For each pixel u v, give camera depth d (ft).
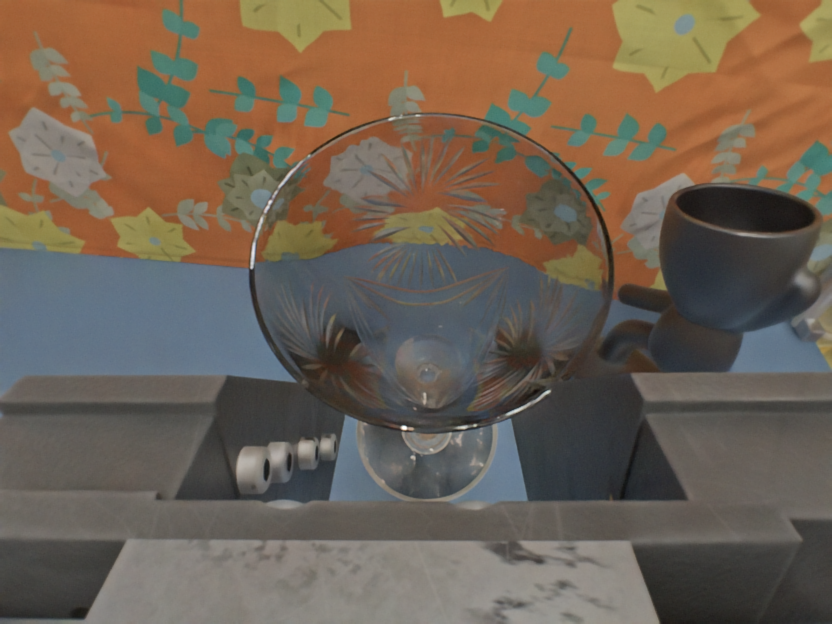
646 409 0.200
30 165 1.608
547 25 1.296
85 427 0.200
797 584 0.177
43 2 1.275
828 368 1.870
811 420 0.196
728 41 1.313
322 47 1.344
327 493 0.428
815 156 1.537
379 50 1.347
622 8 1.264
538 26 1.298
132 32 1.324
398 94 1.429
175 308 1.751
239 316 1.757
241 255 1.860
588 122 1.477
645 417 0.200
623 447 0.219
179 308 1.753
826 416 0.198
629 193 1.644
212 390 0.207
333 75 1.395
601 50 1.336
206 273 1.865
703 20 1.279
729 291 1.169
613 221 1.723
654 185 1.621
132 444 0.192
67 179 1.643
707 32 1.299
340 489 1.416
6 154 1.582
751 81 1.384
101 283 1.788
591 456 0.263
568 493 0.306
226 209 1.717
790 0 1.242
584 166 1.578
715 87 1.398
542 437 0.375
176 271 1.857
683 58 1.345
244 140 1.537
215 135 1.527
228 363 1.635
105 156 1.582
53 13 1.293
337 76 1.397
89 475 0.180
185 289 1.808
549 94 1.421
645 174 1.594
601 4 1.259
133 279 1.814
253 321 1.749
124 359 1.606
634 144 1.523
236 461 0.225
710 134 1.495
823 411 0.199
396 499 1.413
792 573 0.174
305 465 0.333
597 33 1.307
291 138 1.530
